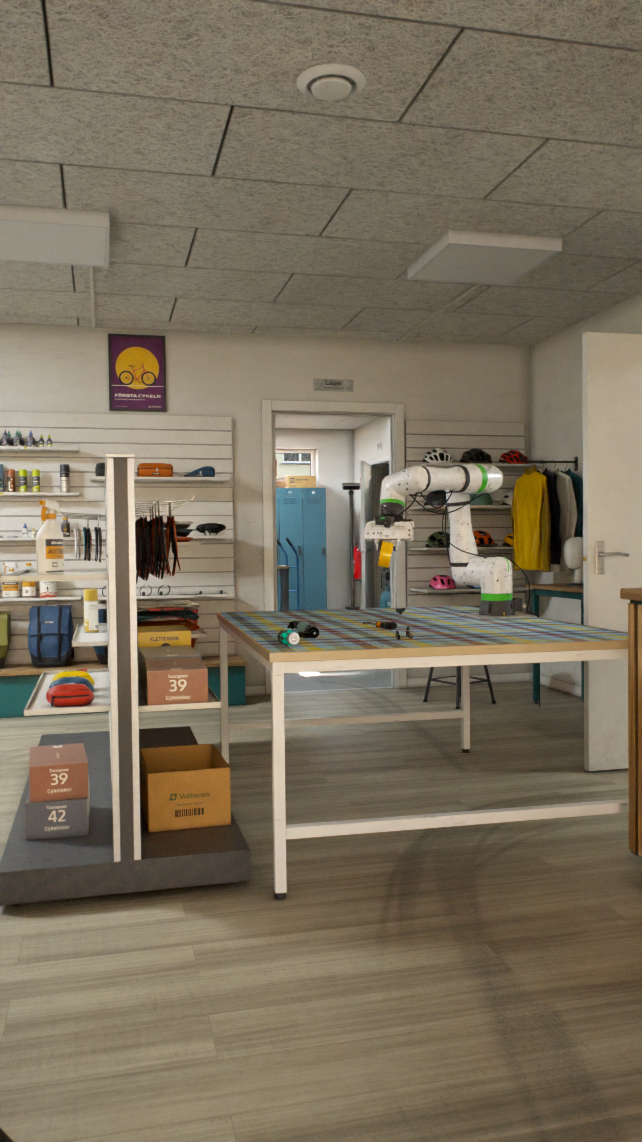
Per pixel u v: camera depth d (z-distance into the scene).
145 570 2.996
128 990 2.153
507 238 4.348
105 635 4.076
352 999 2.097
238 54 2.740
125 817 2.703
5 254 4.371
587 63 2.816
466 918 2.543
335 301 5.526
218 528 6.045
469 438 6.711
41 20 2.551
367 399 6.539
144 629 3.566
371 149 3.409
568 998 2.090
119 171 3.580
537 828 3.337
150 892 2.763
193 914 2.594
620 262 4.824
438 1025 1.979
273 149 3.399
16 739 5.013
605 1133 1.611
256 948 2.370
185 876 2.748
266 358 6.358
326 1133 1.620
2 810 3.652
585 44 2.712
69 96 2.982
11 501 5.968
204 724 5.372
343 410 6.485
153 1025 1.994
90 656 6.100
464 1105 1.696
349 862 3.004
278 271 4.908
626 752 4.173
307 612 4.257
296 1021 2.003
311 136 3.295
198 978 2.209
